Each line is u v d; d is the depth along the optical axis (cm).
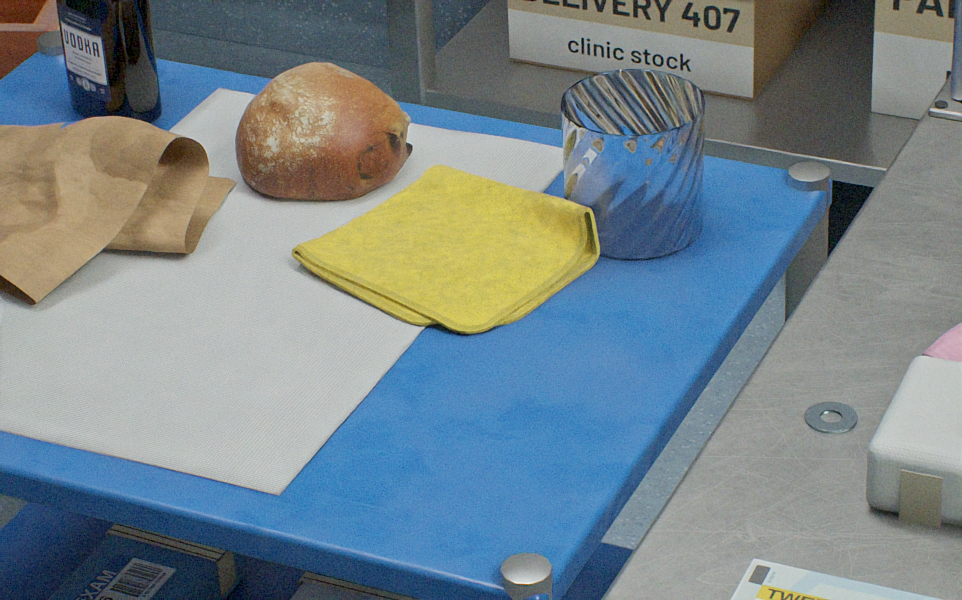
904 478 120.4
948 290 138.2
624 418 138.8
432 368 143.6
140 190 153.1
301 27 375.7
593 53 308.5
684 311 147.4
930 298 137.6
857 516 122.0
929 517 121.0
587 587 177.1
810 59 311.0
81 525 185.4
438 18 367.1
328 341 146.1
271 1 377.7
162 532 134.9
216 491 134.8
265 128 158.2
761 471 125.3
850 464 125.5
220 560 175.3
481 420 139.2
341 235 154.0
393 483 134.7
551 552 129.3
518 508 132.5
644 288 149.6
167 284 152.0
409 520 132.0
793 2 309.7
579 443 137.0
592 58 308.9
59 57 177.5
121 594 172.4
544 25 309.5
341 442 138.0
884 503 121.6
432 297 148.0
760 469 125.4
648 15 302.9
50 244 152.1
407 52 305.8
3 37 213.8
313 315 148.5
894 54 294.5
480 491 133.8
